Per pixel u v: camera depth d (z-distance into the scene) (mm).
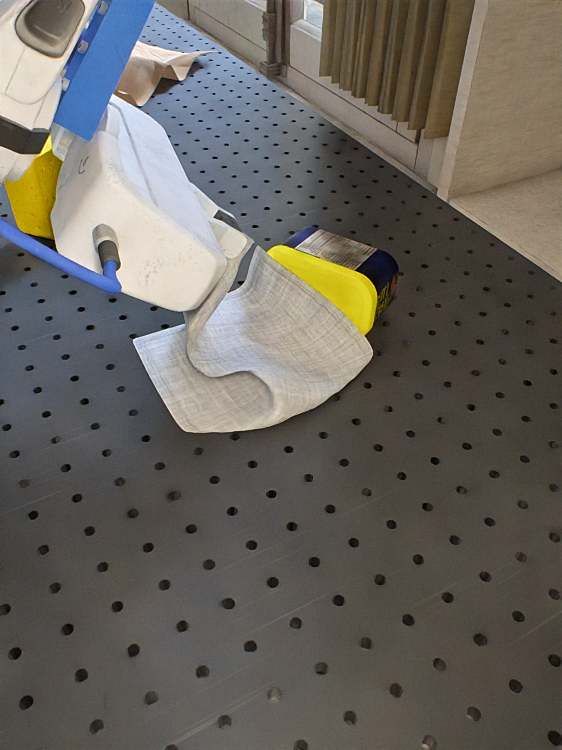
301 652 306
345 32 956
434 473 386
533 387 441
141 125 415
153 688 293
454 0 762
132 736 278
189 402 424
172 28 1040
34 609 319
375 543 350
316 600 325
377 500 371
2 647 305
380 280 453
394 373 452
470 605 325
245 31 1604
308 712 286
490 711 288
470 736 280
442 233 588
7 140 297
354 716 289
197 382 438
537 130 779
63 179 368
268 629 314
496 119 734
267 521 359
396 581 334
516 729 283
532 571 339
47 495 369
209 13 1754
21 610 319
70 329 479
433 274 539
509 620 319
